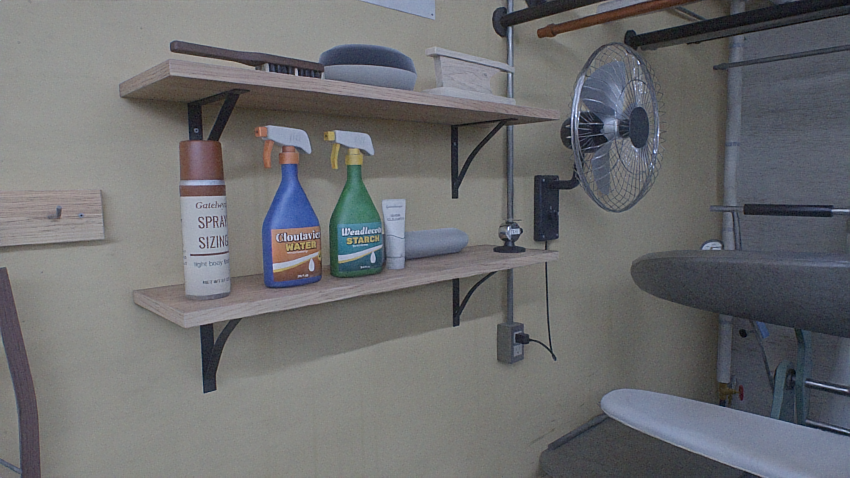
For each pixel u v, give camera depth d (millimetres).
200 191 827
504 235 1358
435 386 1447
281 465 1152
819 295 1468
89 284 893
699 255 1634
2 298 774
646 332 2262
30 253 837
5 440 830
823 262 1396
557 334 1820
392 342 1337
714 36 1897
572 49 1778
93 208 873
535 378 1751
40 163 839
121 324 929
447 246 1308
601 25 1886
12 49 807
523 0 1595
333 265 1023
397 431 1366
